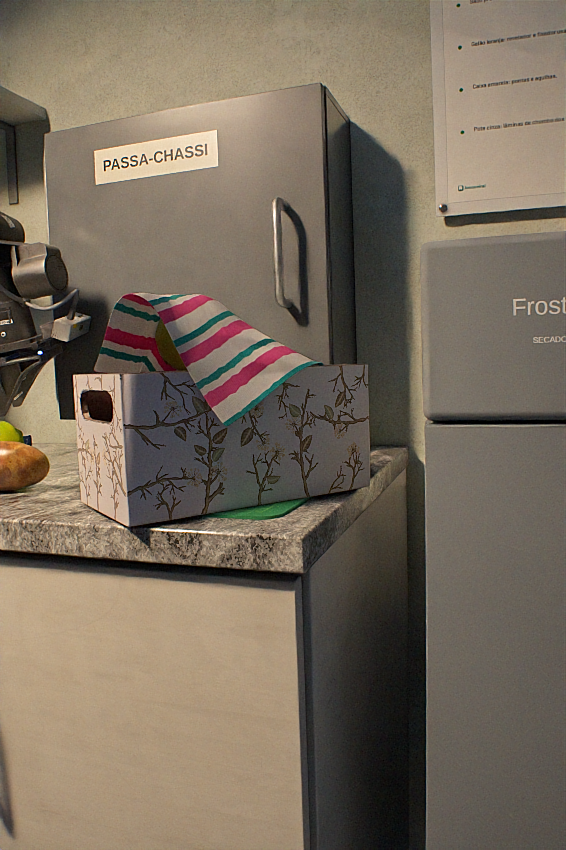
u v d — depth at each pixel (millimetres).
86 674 595
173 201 942
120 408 525
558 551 500
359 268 1013
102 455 574
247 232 911
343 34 982
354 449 656
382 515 826
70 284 1012
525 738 523
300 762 535
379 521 807
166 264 956
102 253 988
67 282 936
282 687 532
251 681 541
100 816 609
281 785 543
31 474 708
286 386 608
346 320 974
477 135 919
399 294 998
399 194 982
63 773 617
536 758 522
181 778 574
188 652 557
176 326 557
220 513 574
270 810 549
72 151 987
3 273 910
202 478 567
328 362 894
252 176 901
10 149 1187
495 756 532
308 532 514
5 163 1201
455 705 539
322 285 886
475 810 543
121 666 581
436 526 529
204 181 924
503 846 538
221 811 564
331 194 896
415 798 1075
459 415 515
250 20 1025
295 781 538
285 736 536
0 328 927
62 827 626
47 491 722
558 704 512
